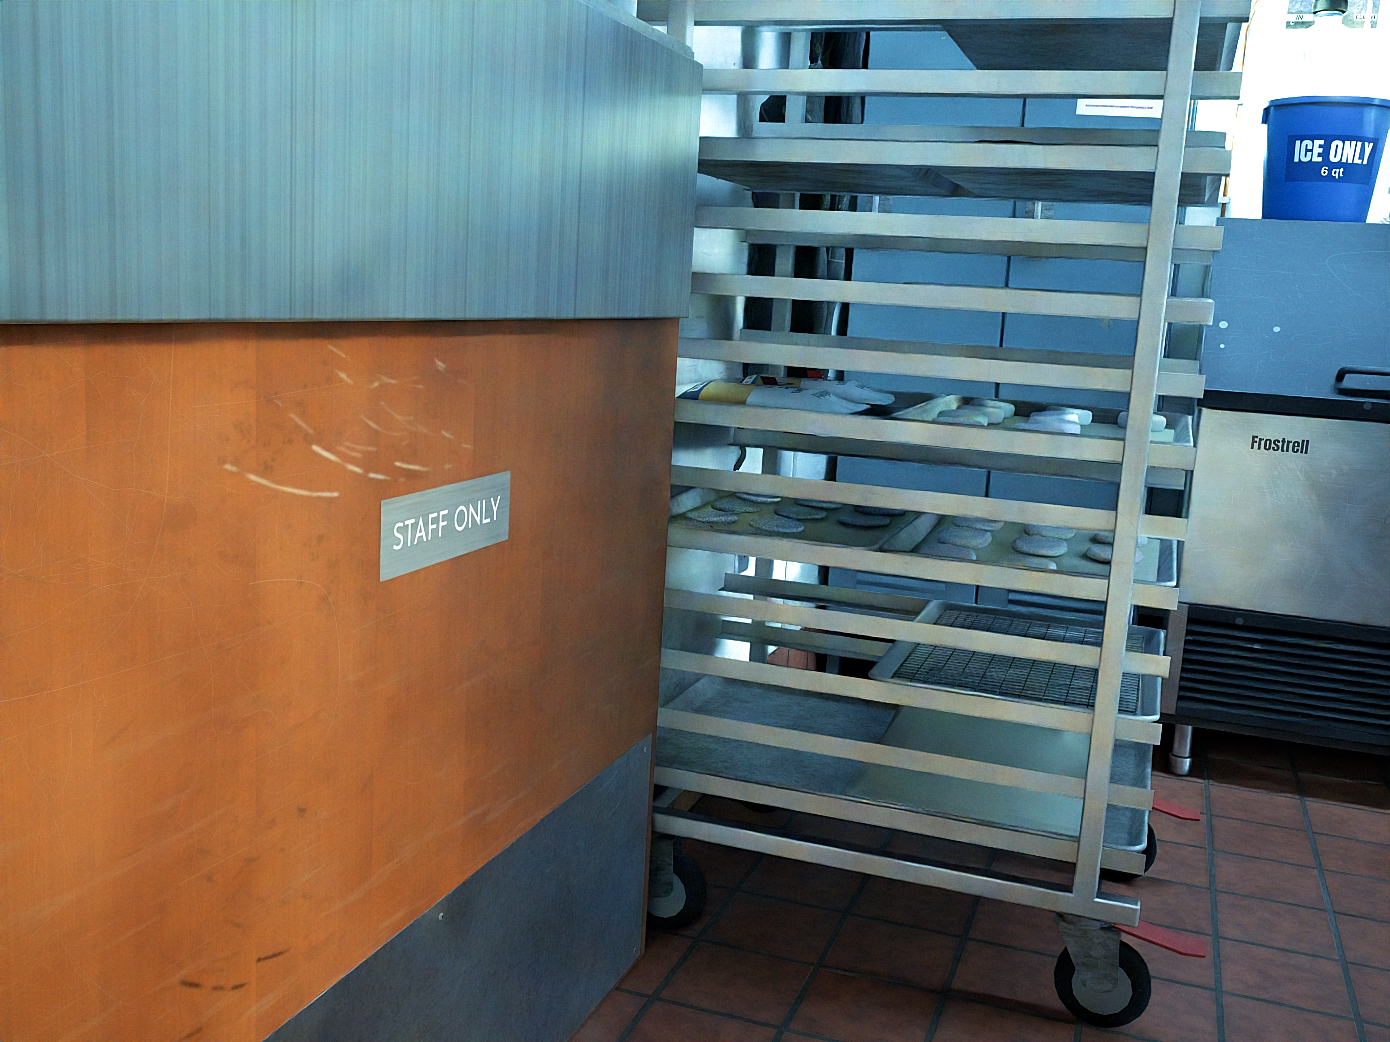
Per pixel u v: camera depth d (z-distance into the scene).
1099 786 1.471
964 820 1.560
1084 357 1.882
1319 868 2.037
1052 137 1.854
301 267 0.808
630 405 1.391
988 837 1.547
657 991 1.570
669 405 1.500
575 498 1.286
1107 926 1.518
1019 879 1.529
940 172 1.551
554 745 1.305
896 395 1.963
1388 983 1.693
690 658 1.639
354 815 0.978
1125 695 1.578
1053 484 2.591
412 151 0.908
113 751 0.738
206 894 0.828
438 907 1.114
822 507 1.929
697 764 1.748
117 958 0.759
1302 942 1.791
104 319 0.665
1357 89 2.716
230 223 0.744
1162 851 2.066
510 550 1.168
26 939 0.694
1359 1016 1.608
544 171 1.095
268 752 0.871
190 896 0.814
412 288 0.927
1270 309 2.305
